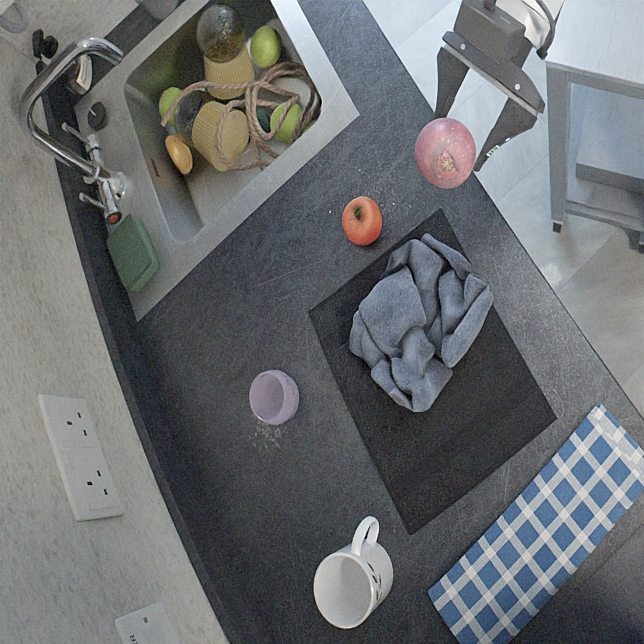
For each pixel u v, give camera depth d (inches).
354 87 37.58
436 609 26.69
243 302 32.59
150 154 37.35
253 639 24.44
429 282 31.26
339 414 30.39
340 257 33.62
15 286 23.46
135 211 34.53
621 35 38.32
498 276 33.18
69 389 23.71
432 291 31.78
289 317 32.32
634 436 29.90
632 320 66.48
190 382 30.77
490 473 29.18
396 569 27.43
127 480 24.18
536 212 71.29
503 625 26.03
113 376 28.01
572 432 30.06
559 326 32.13
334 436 29.95
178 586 22.91
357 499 28.74
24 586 14.91
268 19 45.97
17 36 33.60
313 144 36.12
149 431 27.39
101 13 38.48
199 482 28.69
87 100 37.62
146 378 30.07
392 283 30.57
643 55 37.78
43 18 34.63
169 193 37.20
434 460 29.42
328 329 31.94
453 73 28.01
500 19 24.65
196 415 30.09
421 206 34.70
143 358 30.95
